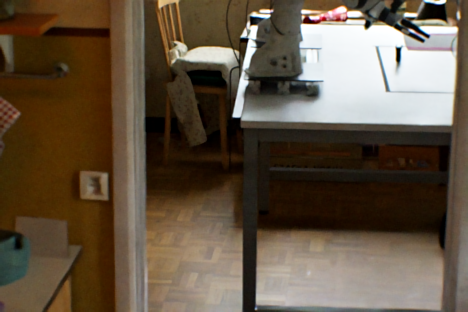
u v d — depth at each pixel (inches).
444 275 139.09
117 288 141.25
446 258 138.53
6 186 139.93
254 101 180.38
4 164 139.25
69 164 138.45
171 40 292.13
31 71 136.00
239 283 210.60
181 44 276.53
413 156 260.29
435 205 249.29
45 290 127.89
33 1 133.87
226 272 215.18
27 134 138.01
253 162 172.47
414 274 214.97
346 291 207.72
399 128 169.65
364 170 241.04
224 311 199.66
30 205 140.25
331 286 209.68
